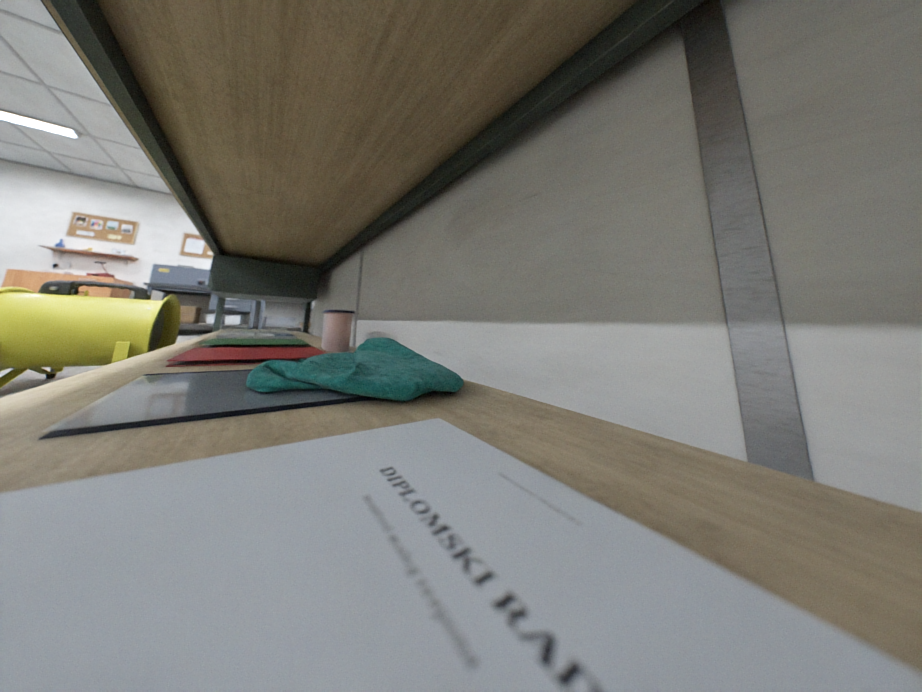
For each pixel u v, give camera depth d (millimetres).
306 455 158
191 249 3624
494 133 469
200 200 849
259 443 184
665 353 284
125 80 392
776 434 218
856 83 209
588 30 327
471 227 587
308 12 320
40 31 1565
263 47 363
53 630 67
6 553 87
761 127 247
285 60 380
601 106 377
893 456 179
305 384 308
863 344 193
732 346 244
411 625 71
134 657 62
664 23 286
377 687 59
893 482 178
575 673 62
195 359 466
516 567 89
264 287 1506
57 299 780
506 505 121
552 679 61
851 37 213
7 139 2576
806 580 96
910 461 174
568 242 392
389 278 932
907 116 190
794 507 138
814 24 229
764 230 237
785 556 106
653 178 314
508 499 125
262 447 179
